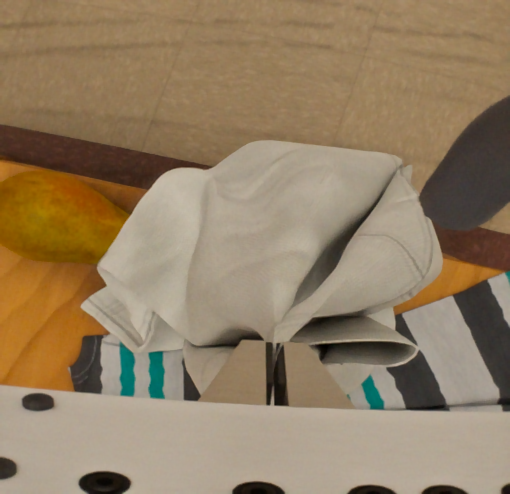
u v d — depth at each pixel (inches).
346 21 49.75
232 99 50.81
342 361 13.93
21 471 4.37
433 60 49.80
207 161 51.40
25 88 51.36
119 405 5.45
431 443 5.11
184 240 18.99
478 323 20.13
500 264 51.27
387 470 4.71
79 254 18.26
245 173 19.86
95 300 20.38
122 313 20.36
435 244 14.45
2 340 20.93
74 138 51.68
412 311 20.21
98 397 5.55
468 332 20.18
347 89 50.35
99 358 20.67
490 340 20.17
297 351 8.87
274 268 11.53
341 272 11.52
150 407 5.46
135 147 51.51
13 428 4.93
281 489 4.41
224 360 14.77
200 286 14.04
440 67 49.83
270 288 10.81
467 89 49.93
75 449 4.73
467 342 20.20
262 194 17.43
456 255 51.35
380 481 4.56
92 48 50.80
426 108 50.24
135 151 51.54
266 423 5.33
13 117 51.65
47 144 51.77
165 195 19.44
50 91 51.30
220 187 18.07
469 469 4.73
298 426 5.31
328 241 14.13
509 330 20.11
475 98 49.98
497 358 20.16
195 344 18.07
